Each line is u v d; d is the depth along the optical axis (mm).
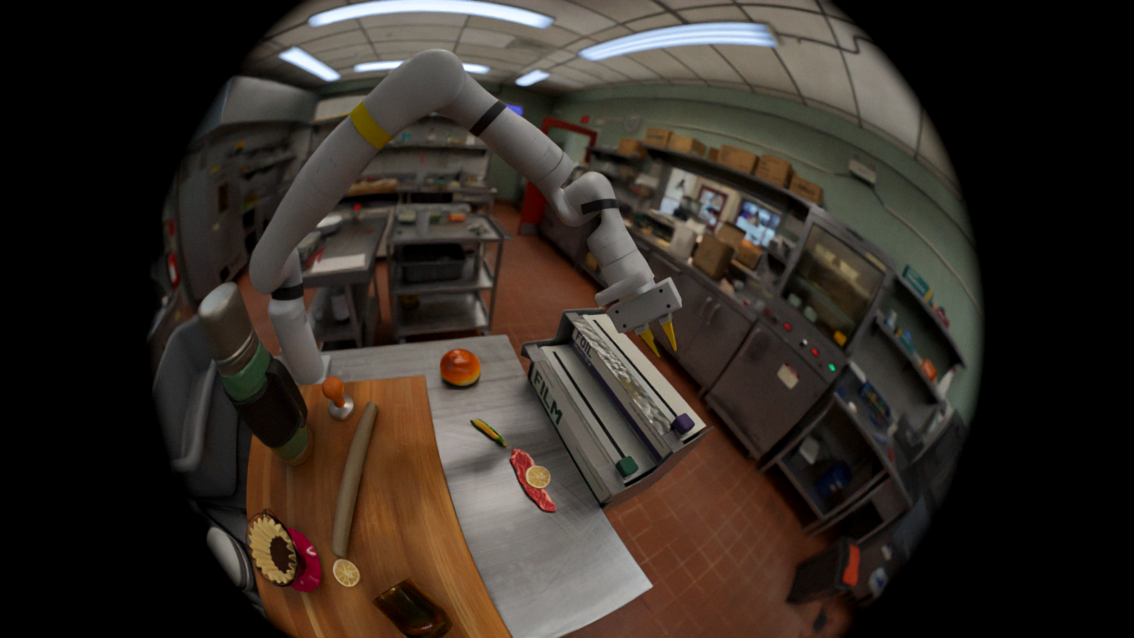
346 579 156
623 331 463
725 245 1852
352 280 932
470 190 2642
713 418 1985
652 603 770
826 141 1122
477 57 2509
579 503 433
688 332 2149
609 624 668
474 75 3493
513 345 2164
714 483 1455
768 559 914
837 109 794
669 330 437
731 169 1896
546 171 347
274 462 229
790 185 1456
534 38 1837
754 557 951
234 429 212
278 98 941
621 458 429
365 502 280
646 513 1242
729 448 1736
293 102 1361
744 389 1661
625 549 364
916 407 618
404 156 2562
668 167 2870
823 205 1382
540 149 321
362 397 432
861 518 753
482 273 1908
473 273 1878
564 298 2992
